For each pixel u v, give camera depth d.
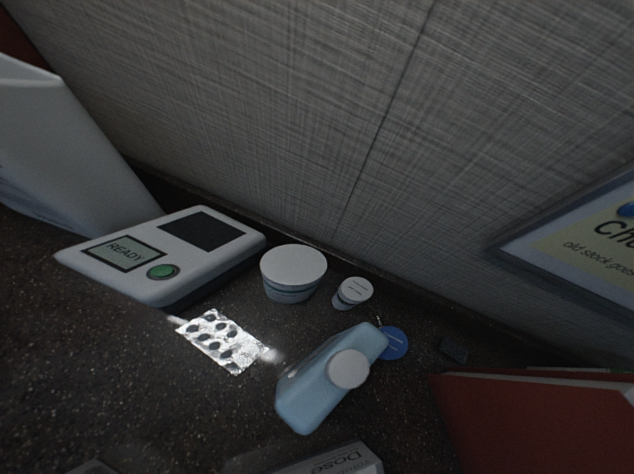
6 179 0.166
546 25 0.098
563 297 0.241
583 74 0.106
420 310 0.358
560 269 0.197
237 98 0.179
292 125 0.182
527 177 0.153
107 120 0.260
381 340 0.160
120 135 0.276
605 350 0.300
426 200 0.198
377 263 0.318
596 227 0.154
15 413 0.160
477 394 0.211
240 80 0.166
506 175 0.156
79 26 0.175
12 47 0.197
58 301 0.211
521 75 0.113
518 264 0.206
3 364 0.173
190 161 0.271
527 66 0.110
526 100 0.121
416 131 0.153
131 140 0.277
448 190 0.182
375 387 0.255
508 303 0.287
